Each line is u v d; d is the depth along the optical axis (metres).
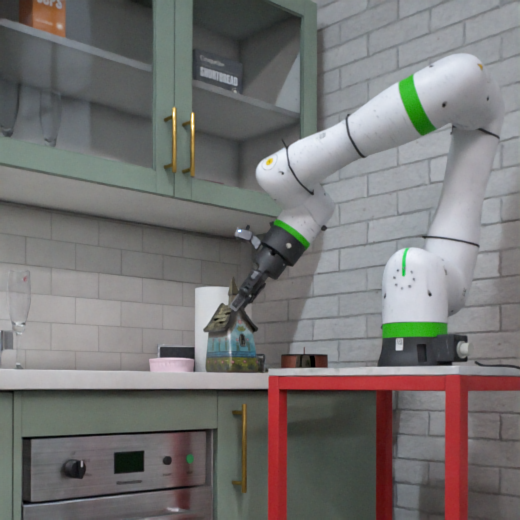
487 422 2.070
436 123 1.691
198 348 2.156
